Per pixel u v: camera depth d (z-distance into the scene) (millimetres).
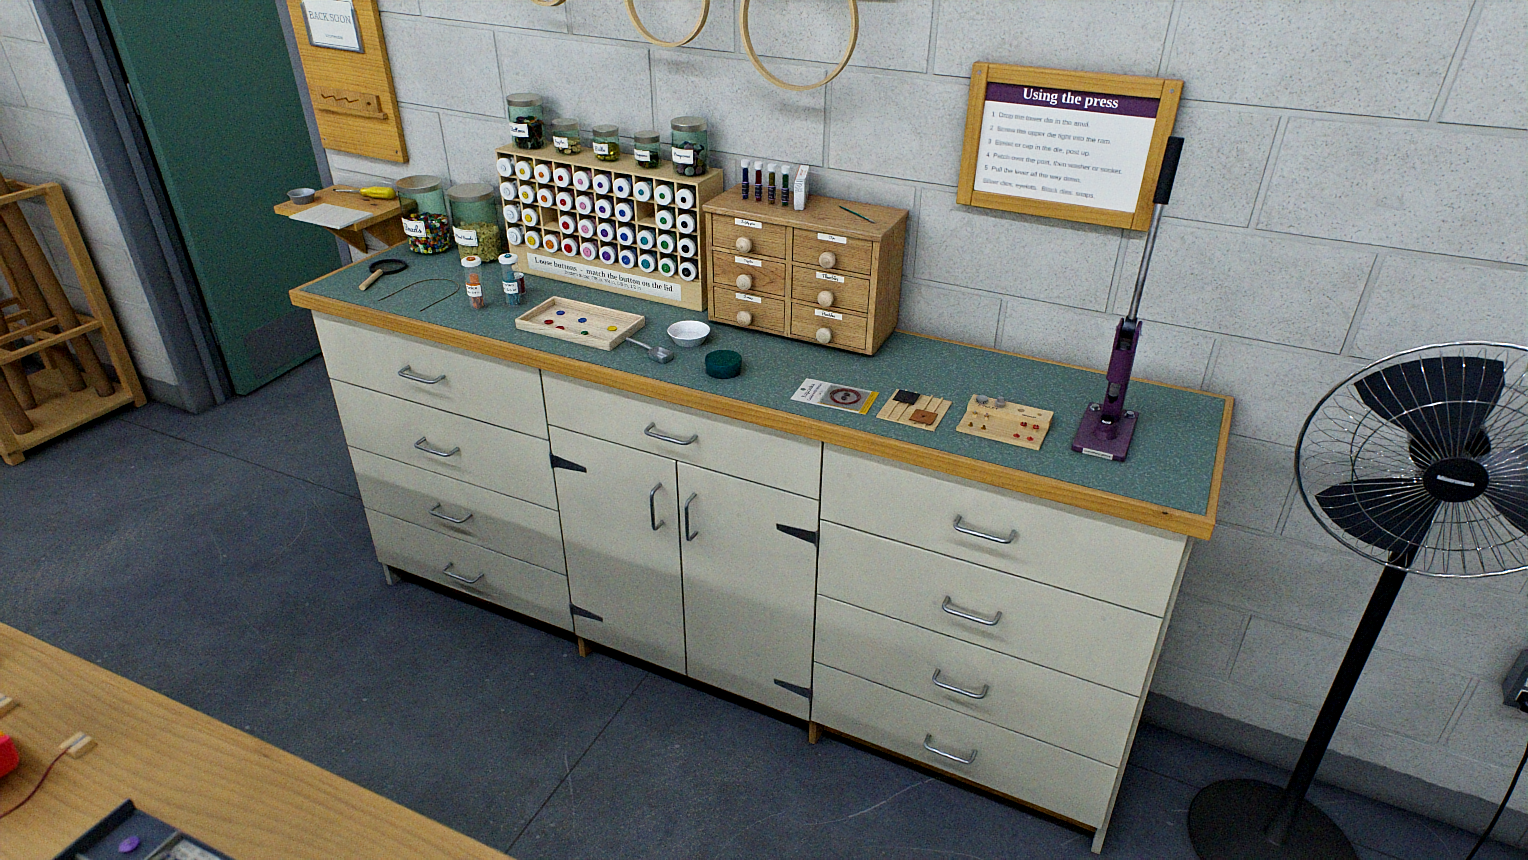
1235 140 1674
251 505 3059
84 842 1028
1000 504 1717
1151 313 1875
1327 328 1755
